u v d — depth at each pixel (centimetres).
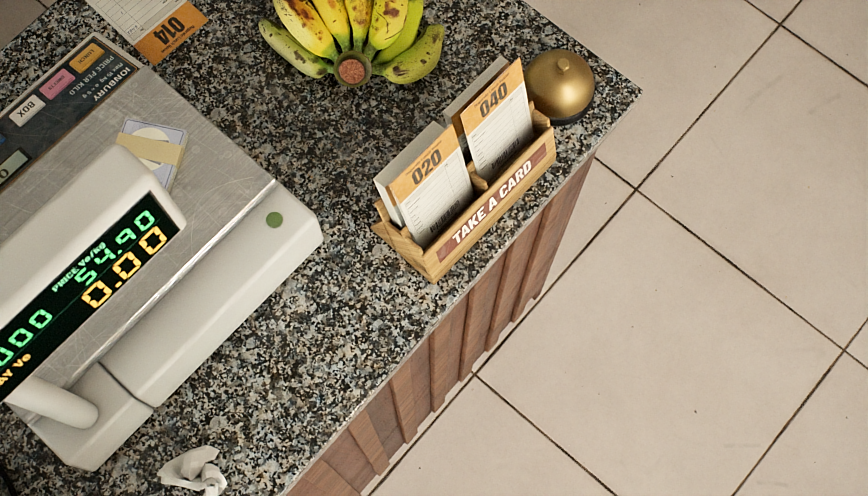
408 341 106.8
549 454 193.5
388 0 110.7
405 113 115.1
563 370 198.5
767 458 193.2
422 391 155.3
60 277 68.3
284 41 114.0
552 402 196.6
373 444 143.3
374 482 191.9
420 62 112.0
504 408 196.2
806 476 192.1
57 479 102.4
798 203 209.4
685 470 192.5
